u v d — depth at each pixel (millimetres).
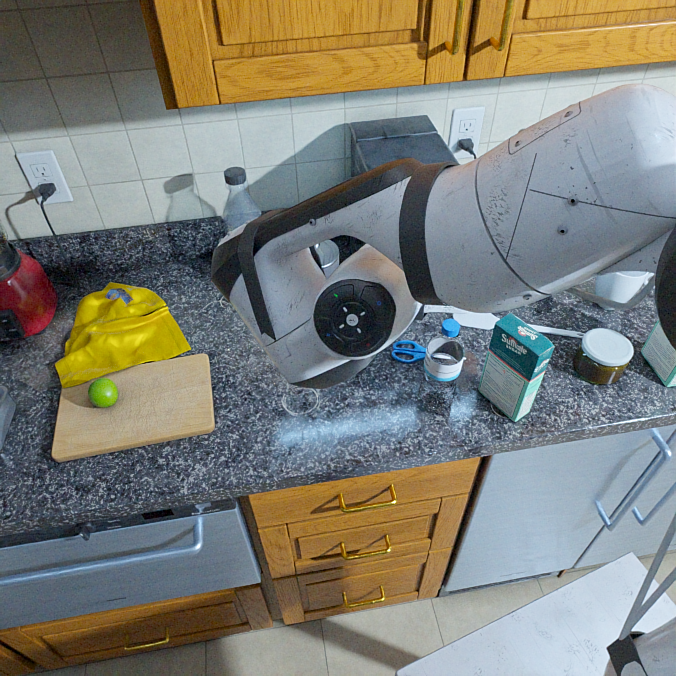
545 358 841
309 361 519
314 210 447
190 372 1025
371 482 987
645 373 1015
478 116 1159
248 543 1082
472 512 1168
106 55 965
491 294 371
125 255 1251
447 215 365
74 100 1009
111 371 1022
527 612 736
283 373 555
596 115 303
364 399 990
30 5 894
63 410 971
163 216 1209
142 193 1162
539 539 1341
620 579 762
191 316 1153
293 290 521
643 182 290
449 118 1156
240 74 724
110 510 867
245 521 1065
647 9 759
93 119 1038
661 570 1653
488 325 1105
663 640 375
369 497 1027
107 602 1164
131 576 1092
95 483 887
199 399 980
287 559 1167
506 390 919
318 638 1549
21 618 1149
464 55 755
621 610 735
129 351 1082
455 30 695
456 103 1135
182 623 1340
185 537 1012
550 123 326
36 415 985
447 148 1013
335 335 469
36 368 1063
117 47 959
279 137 1124
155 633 1358
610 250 322
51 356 1084
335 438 934
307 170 1188
